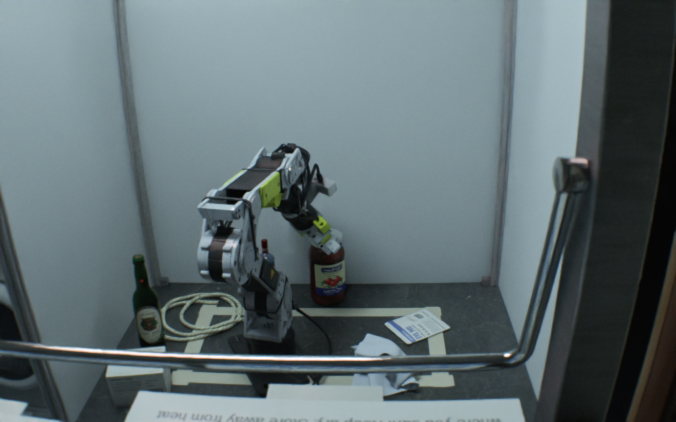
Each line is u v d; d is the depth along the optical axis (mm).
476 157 1373
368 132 1360
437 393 1125
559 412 286
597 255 251
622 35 214
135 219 1409
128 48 1296
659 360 359
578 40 849
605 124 228
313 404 268
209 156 1395
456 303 1415
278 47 1292
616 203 241
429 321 1339
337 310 1404
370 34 1274
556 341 289
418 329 1311
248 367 333
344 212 1438
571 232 270
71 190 1080
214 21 1272
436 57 1288
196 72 1318
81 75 1109
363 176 1401
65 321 1039
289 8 1258
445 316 1367
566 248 277
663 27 212
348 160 1387
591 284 257
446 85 1311
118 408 1086
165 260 1508
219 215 938
